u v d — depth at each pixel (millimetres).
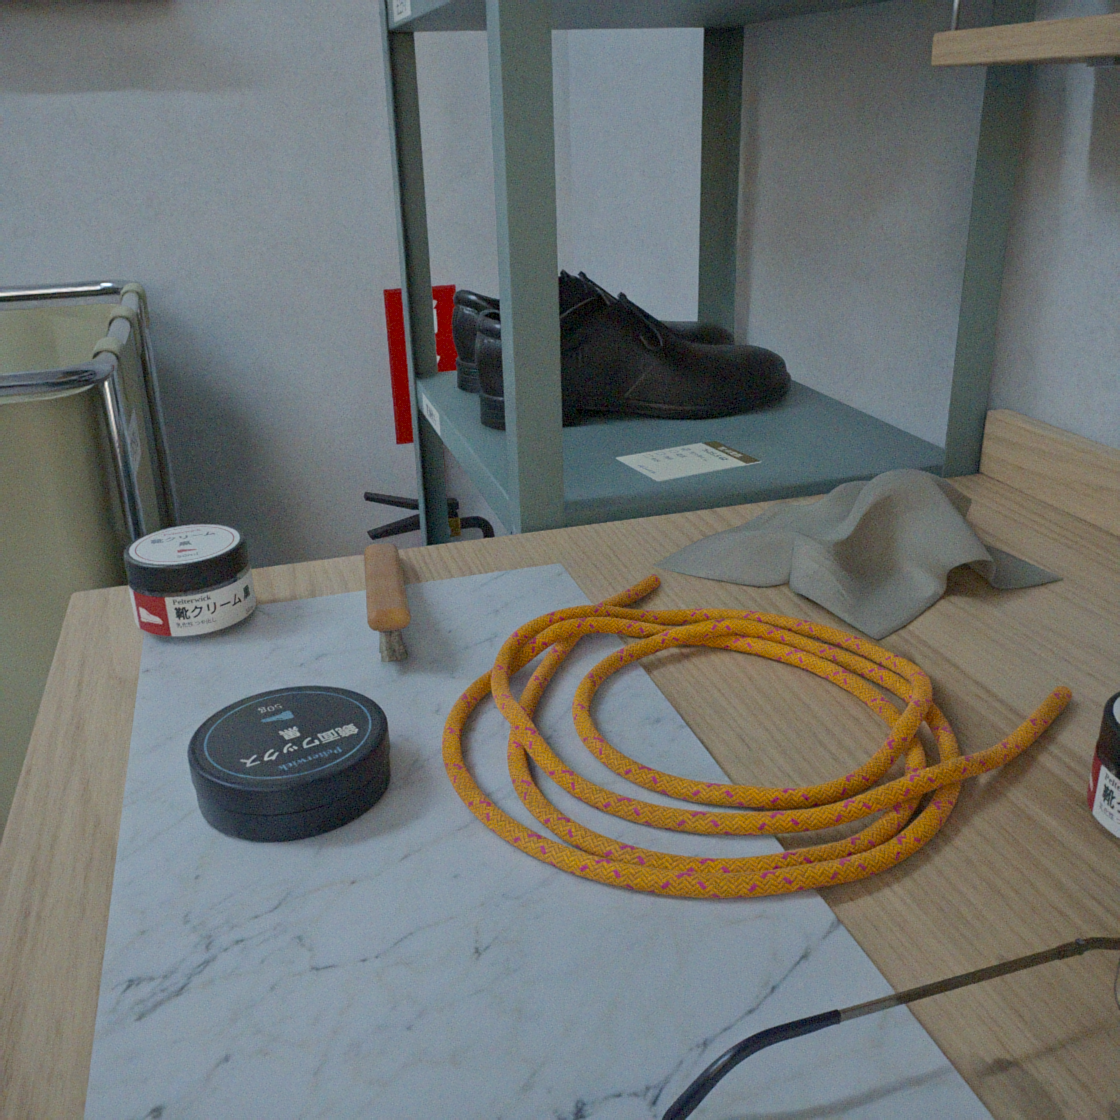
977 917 371
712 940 358
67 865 410
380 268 1705
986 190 744
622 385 942
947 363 872
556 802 431
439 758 463
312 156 1621
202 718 499
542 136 650
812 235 1047
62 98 1506
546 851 393
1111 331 704
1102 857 397
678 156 1325
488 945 359
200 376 1688
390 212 1680
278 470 1774
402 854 404
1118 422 708
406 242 1099
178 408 1696
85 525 1112
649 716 489
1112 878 387
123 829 423
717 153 1155
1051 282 750
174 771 460
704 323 1106
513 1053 318
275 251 1653
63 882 401
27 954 367
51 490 1083
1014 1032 325
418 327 1132
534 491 730
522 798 426
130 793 446
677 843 406
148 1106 305
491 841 410
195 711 505
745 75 1134
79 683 542
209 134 1572
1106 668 526
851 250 985
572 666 535
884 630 567
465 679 526
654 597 616
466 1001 337
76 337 1577
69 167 1538
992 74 715
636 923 367
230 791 404
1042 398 773
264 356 1704
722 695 513
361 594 621
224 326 1672
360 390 1765
